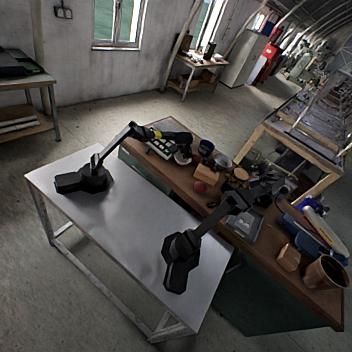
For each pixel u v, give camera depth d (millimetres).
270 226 1240
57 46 2337
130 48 3142
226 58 5948
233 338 1601
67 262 1586
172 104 4071
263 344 1642
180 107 4096
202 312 847
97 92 3188
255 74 6803
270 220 1286
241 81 6366
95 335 1350
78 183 1026
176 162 1375
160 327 1383
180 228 1093
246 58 5415
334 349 1800
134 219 1040
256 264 1121
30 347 1220
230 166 1470
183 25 3691
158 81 4190
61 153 2302
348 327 1990
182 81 4119
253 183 977
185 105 4237
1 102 2270
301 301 1011
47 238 1545
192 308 845
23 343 1221
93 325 1381
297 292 1000
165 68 4091
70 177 1024
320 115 3964
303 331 1819
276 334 1727
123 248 922
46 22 2113
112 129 2899
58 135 2358
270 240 1170
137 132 915
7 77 1680
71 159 1172
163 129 1426
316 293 1027
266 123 2716
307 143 2698
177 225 1100
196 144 1610
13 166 1997
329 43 15765
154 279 874
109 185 1123
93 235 918
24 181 1928
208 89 5375
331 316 967
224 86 6012
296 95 4490
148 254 940
